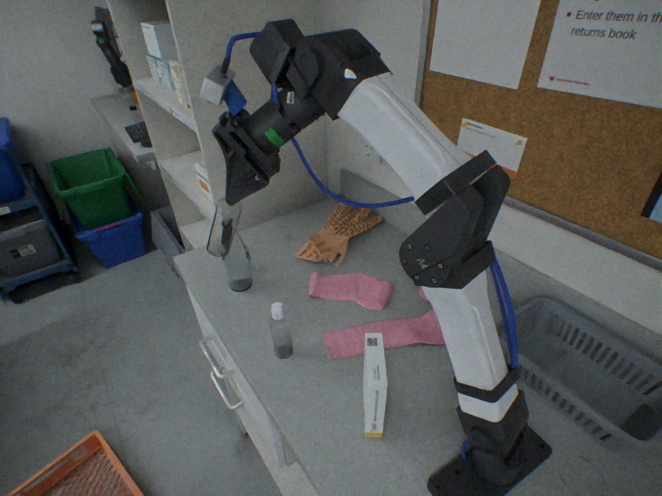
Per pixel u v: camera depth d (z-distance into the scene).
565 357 0.722
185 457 1.501
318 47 0.401
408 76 0.892
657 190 0.567
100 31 2.110
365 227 1.079
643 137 0.560
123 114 2.175
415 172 0.394
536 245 0.781
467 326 0.440
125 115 2.157
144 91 1.396
